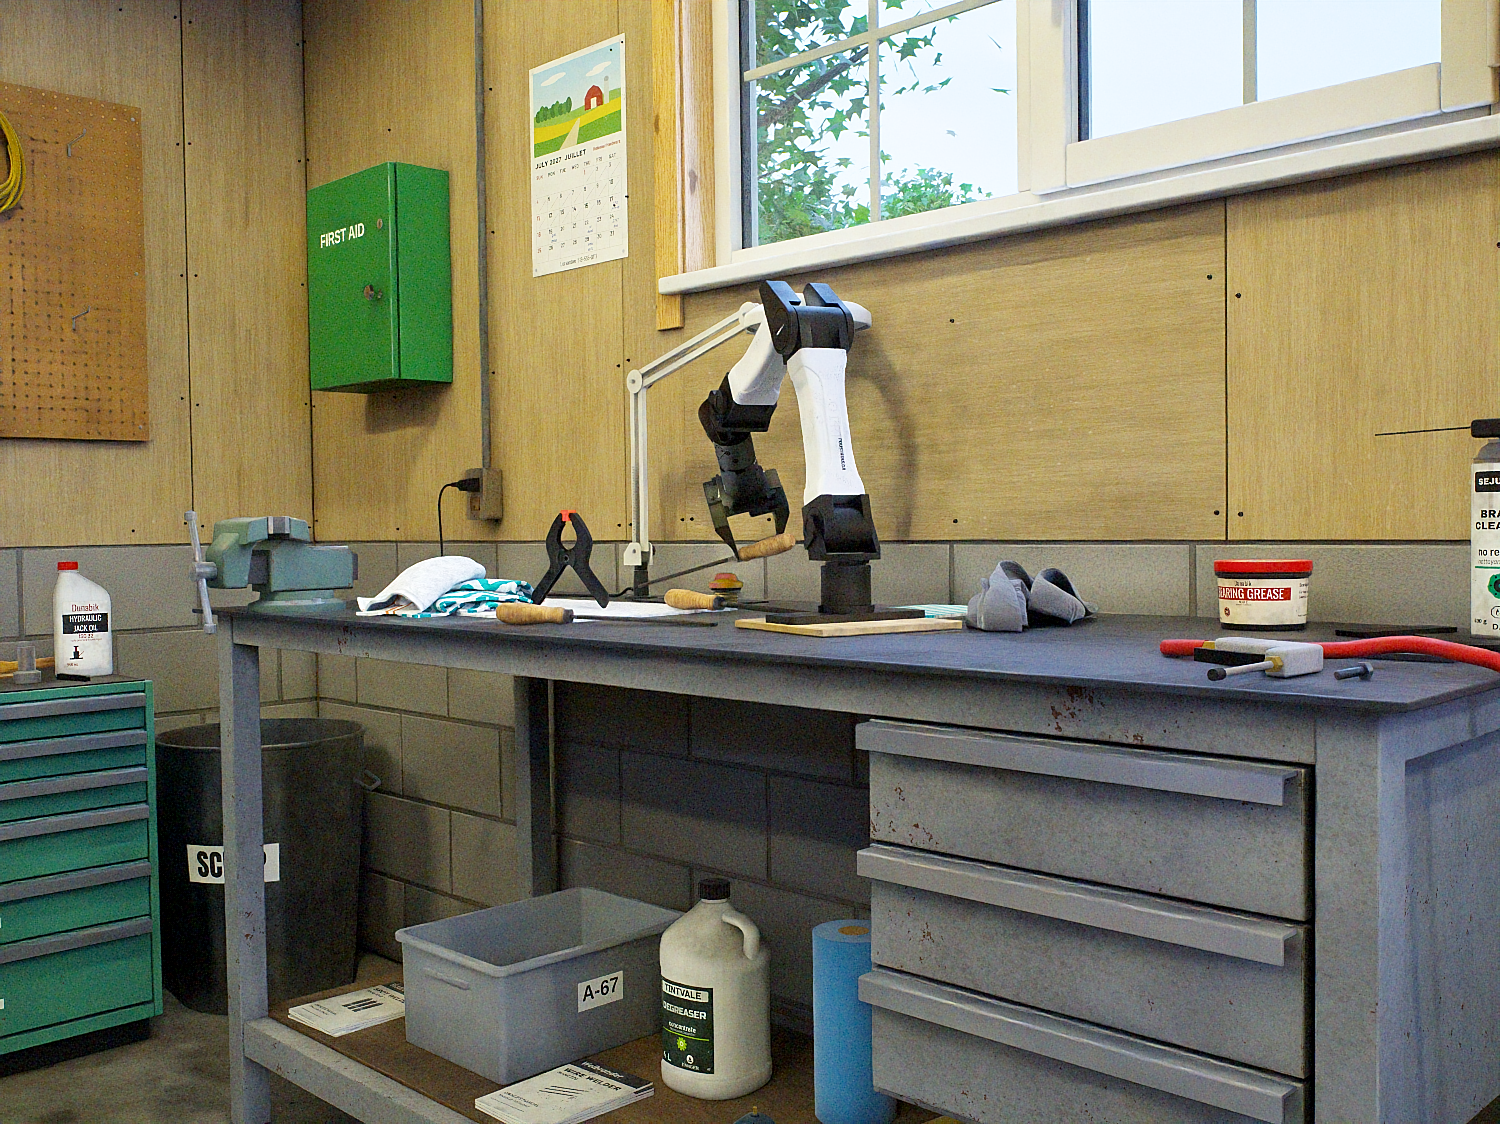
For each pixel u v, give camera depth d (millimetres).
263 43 3491
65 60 3165
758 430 2088
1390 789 1067
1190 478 1908
